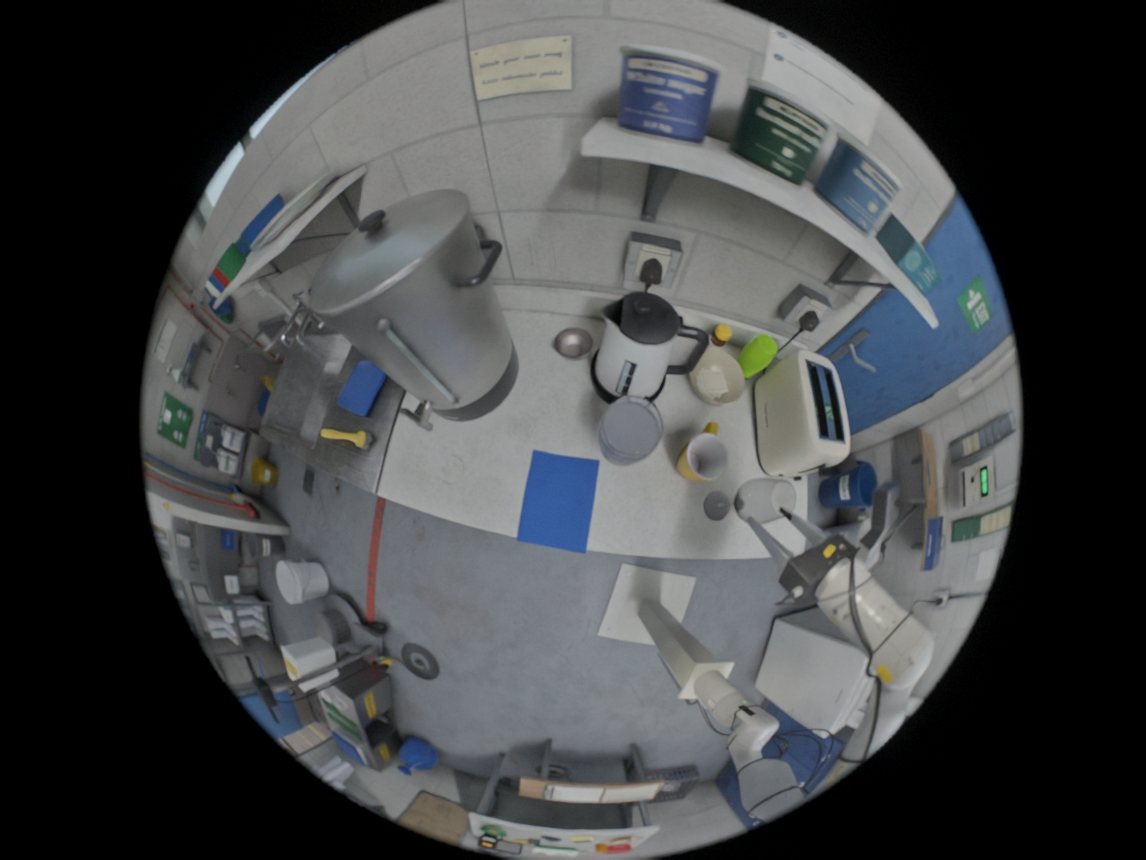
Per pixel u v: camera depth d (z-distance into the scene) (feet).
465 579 4.096
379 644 3.145
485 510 1.749
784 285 1.477
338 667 1.893
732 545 1.667
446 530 4.377
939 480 1.549
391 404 1.998
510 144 0.917
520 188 1.216
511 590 4.071
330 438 1.884
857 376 2.046
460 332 1.152
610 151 0.563
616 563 4.262
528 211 1.384
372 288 0.669
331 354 2.782
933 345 0.972
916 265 0.393
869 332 1.440
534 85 0.552
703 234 1.338
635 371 1.593
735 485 1.812
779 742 1.409
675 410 1.999
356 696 1.841
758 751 0.489
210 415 2.027
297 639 2.802
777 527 1.693
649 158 0.564
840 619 0.488
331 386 2.867
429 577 4.058
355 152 0.675
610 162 1.008
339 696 1.598
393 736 2.029
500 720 3.000
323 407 2.760
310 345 2.557
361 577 3.896
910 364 1.409
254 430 3.975
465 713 2.989
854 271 1.044
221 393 2.499
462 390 1.503
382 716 2.325
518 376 2.077
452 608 3.886
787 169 0.470
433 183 1.115
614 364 1.637
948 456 1.390
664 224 1.346
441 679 3.281
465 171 1.067
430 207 0.785
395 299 0.767
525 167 1.072
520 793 1.266
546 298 2.113
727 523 1.722
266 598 2.957
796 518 1.077
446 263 0.838
